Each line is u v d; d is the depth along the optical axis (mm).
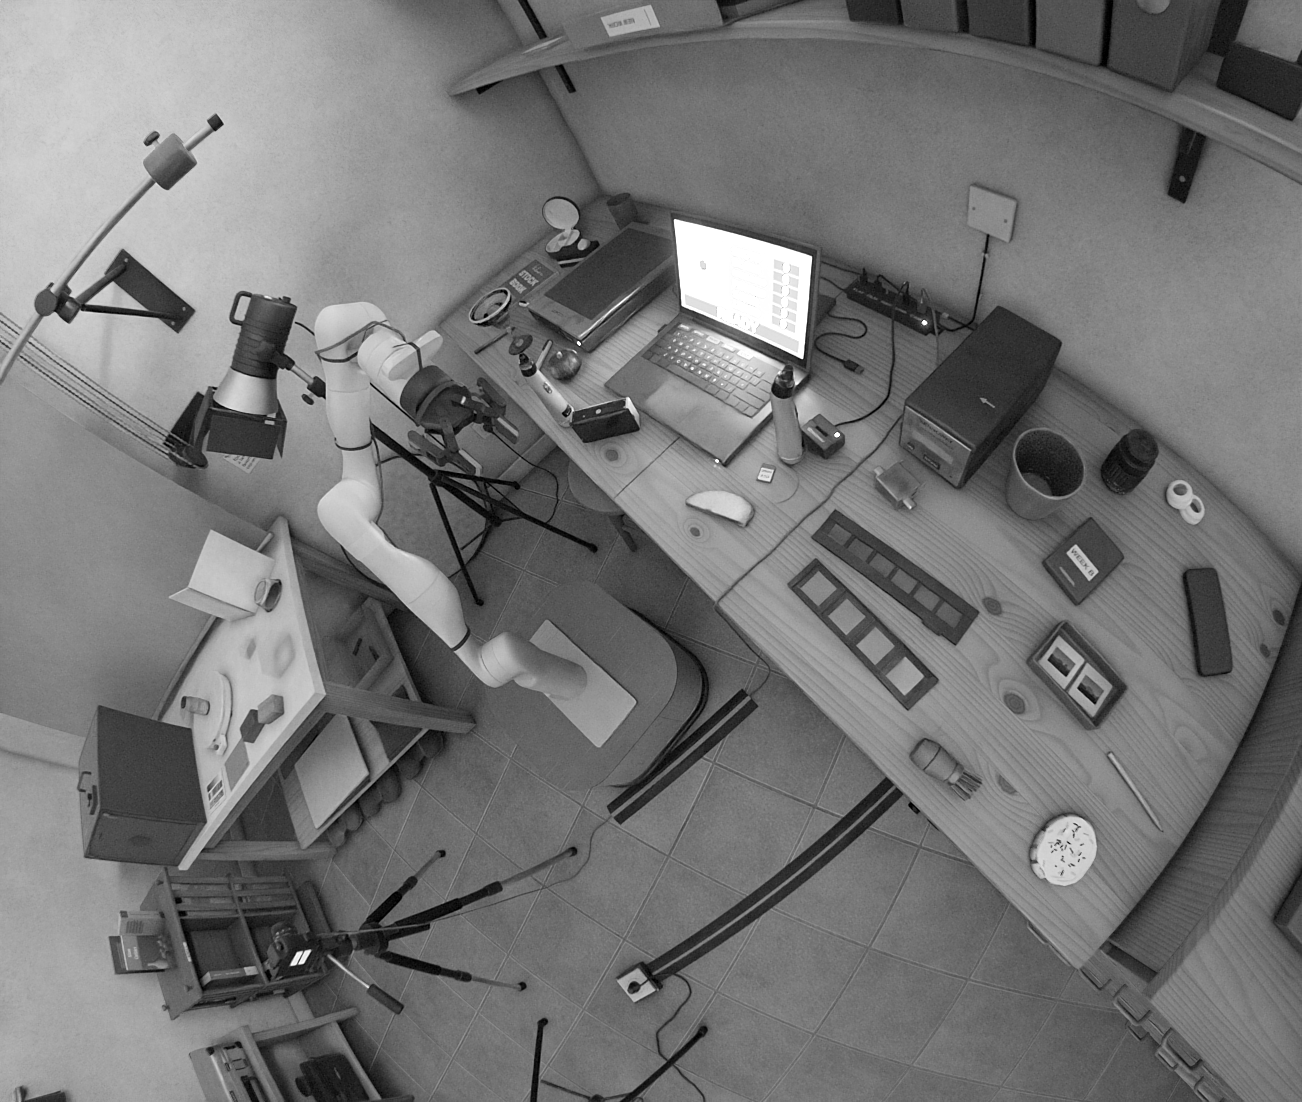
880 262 796
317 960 637
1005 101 356
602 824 1301
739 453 777
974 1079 605
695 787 1264
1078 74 156
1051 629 501
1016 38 165
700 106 769
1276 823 184
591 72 866
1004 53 187
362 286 1133
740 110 713
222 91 550
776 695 1293
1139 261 367
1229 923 170
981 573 566
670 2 335
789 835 1123
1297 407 247
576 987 1100
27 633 733
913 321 734
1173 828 324
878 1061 742
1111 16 105
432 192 1076
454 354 1458
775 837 1133
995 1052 626
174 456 941
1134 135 251
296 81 652
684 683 1179
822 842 1081
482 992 1162
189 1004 693
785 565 675
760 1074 825
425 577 810
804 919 1011
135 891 1021
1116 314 455
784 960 975
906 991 822
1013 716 483
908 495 625
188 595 1050
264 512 1332
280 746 998
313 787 1476
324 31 596
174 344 861
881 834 1041
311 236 953
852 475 691
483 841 1400
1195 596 404
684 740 1331
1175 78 98
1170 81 102
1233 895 182
